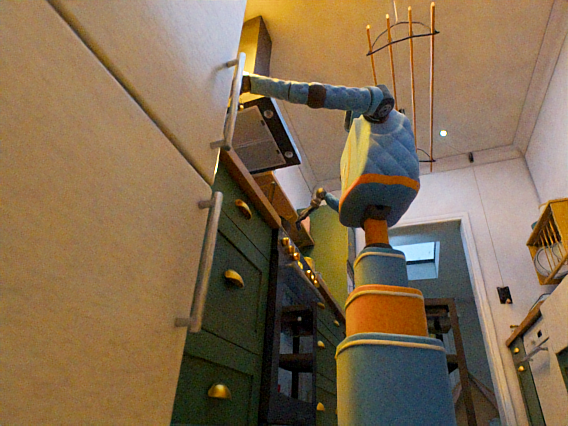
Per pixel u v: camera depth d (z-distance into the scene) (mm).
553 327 1861
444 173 3903
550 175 3075
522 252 3225
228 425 956
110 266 533
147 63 675
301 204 3966
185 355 815
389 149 1379
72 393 451
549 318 1898
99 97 552
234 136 2155
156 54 705
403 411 964
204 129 853
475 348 6714
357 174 1368
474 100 3204
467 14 2559
